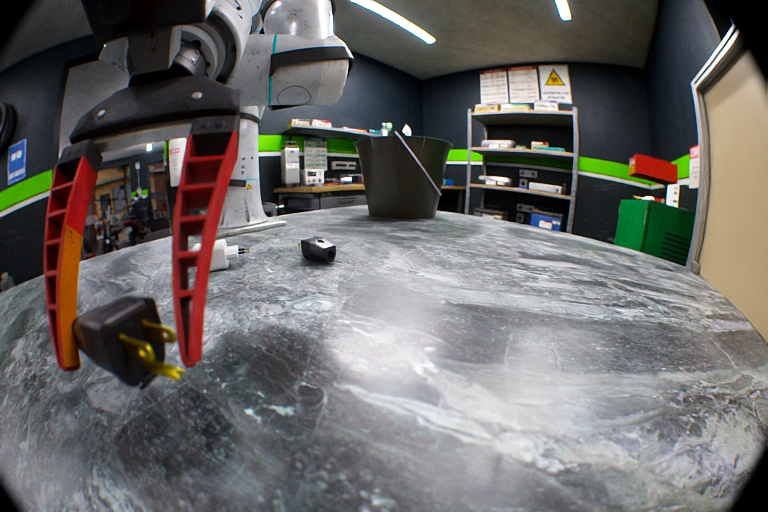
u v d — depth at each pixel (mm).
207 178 97
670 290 209
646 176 905
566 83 1536
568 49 1205
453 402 118
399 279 285
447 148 664
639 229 604
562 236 562
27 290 161
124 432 66
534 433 89
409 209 698
